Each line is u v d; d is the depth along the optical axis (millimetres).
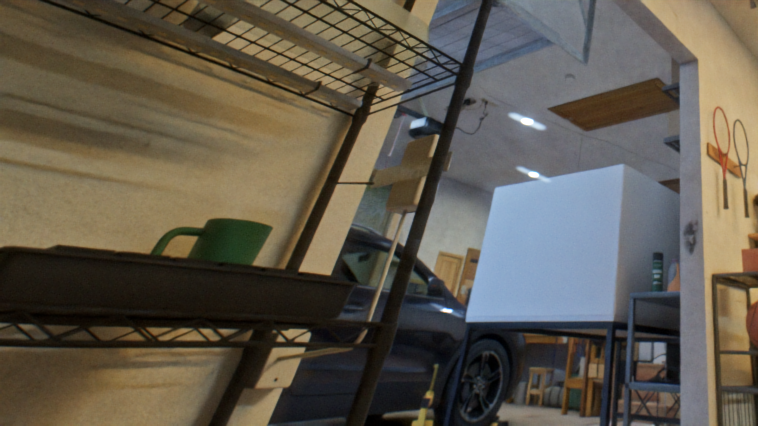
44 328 477
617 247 2931
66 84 813
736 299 2716
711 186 2867
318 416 3524
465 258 7779
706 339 2310
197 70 953
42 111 785
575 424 5224
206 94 954
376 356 700
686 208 2736
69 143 798
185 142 909
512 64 4795
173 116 906
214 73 974
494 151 6858
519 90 5256
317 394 3516
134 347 783
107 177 820
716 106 3315
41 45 804
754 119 3971
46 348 729
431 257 7296
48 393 720
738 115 3656
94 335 755
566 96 5334
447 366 4317
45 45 807
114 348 779
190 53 936
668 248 3415
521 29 2919
